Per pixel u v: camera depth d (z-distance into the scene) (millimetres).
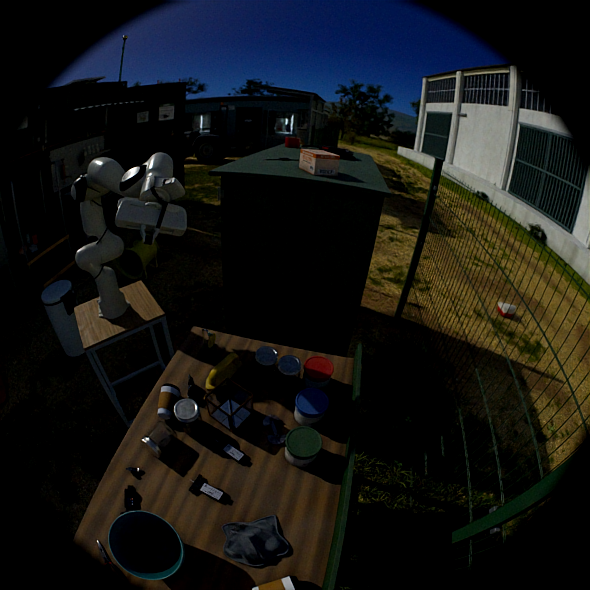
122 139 3864
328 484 686
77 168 3078
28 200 2386
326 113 8430
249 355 1070
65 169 2845
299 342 1539
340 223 1146
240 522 570
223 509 599
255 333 1565
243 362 1039
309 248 1235
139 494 581
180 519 551
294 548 524
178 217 734
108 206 4012
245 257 1319
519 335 2691
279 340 1558
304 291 1359
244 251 1303
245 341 1127
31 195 2397
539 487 420
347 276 1272
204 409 857
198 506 594
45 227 2853
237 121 10507
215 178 6984
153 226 694
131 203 661
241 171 1086
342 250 1210
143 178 719
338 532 515
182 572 422
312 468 727
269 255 1291
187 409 748
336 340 1483
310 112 5129
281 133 10559
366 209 1091
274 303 1430
